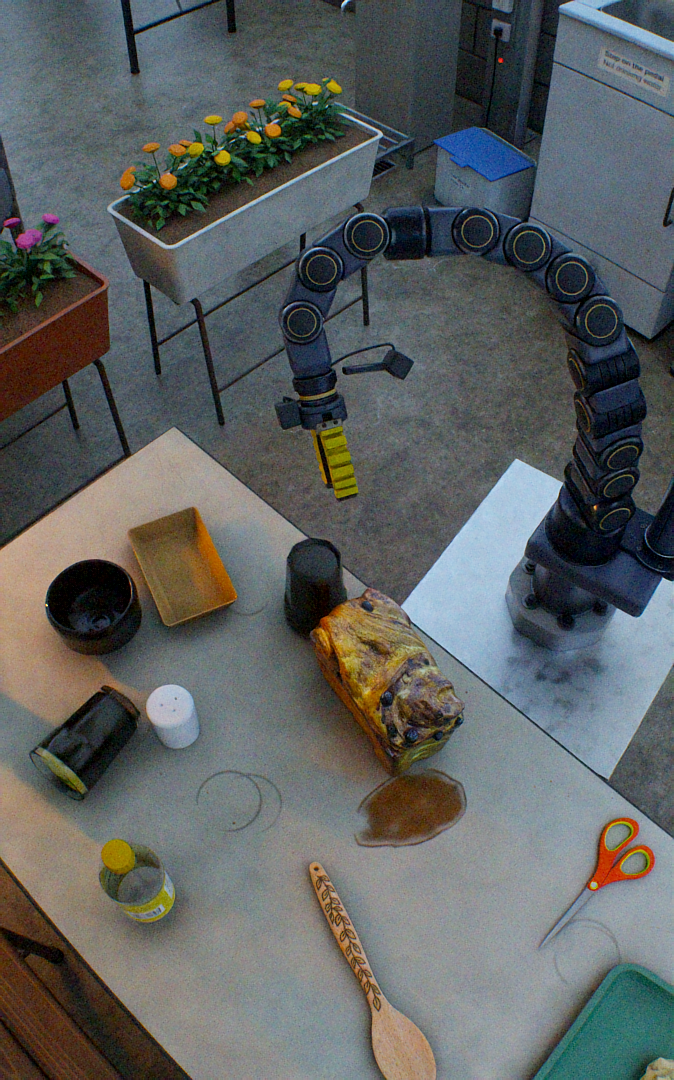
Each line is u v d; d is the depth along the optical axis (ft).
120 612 4.083
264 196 6.576
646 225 7.572
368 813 3.627
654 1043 3.063
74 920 3.362
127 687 3.943
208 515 4.461
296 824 3.603
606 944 3.305
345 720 3.861
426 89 9.620
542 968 3.261
